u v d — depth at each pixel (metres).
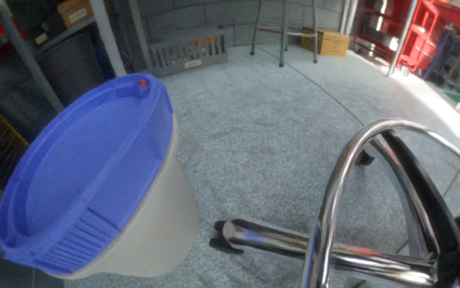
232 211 0.367
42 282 0.151
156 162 0.148
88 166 0.133
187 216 0.278
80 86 0.367
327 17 1.007
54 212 0.099
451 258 0.097
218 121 0.531
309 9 0.926
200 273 0.292
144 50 0.809
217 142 0.478
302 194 0.389
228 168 0.429
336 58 1.040
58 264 0.069
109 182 0.095
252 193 0.391
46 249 0.057
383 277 0.150
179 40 0.651
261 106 0.578
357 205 0.371
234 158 0.446
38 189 0.113
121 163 0.103
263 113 0.554
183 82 0.722
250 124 0.521
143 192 0.132
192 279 0.284
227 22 0.905
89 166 0.133
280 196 0.387
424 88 1.071
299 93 0.641
